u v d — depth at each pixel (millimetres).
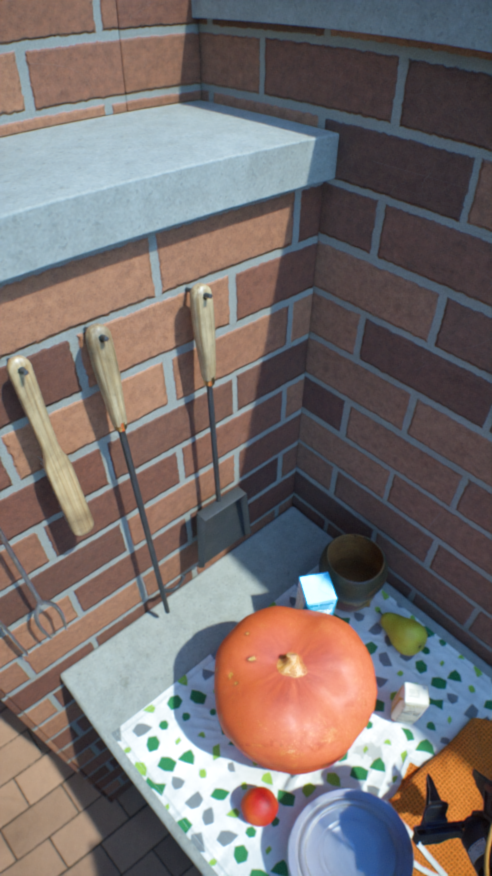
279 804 775
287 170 628
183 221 567
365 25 538
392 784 796
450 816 749
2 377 541
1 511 635
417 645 918
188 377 737
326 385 919
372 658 950
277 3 600
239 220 646
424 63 529
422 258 658
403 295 708
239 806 771
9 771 1547
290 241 730
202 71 771
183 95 775
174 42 716
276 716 687
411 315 714
